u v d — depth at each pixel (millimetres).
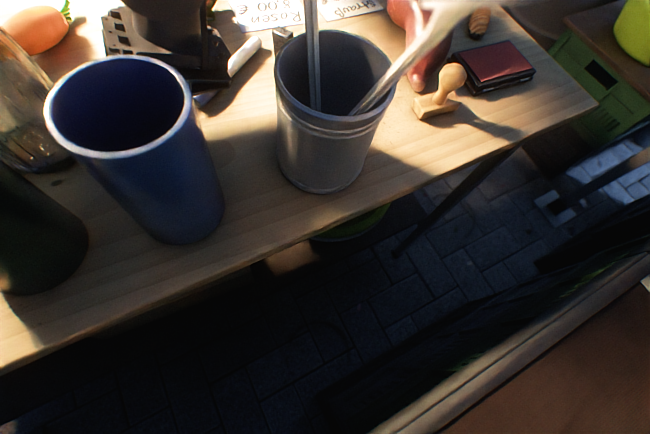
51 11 394
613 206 1444
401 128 430
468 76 470
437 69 488
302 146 301
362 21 513
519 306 593
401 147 416
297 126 279
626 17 1083
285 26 486
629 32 1079
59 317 288
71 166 349
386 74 211
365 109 258
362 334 1080
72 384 687
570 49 1201
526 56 528
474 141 436
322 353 1041
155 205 247
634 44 1079
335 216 363
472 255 1252
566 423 249
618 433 251
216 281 716
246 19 480
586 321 286
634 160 1061
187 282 314
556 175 1421
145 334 744
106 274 308
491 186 1404
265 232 345
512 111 470
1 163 226
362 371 968
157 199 240
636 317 294
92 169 204
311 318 1082
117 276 308
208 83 316
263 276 833
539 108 480
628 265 314
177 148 212
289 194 368
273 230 347
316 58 304
